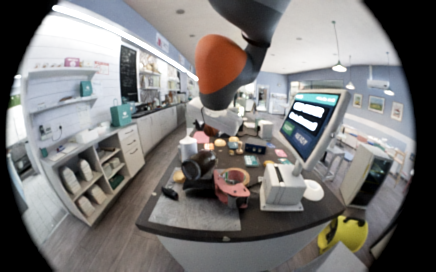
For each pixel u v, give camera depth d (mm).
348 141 2688
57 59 470
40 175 1007
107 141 1387
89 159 1007
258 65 246
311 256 545
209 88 271
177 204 342
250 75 260
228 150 710
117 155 1459
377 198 629
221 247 290
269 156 628
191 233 252
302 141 234
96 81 1241
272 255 346
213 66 216
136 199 1336
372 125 1743
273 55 4102
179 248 317
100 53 1143
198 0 1314
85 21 580
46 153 492
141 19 1524
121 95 2072
